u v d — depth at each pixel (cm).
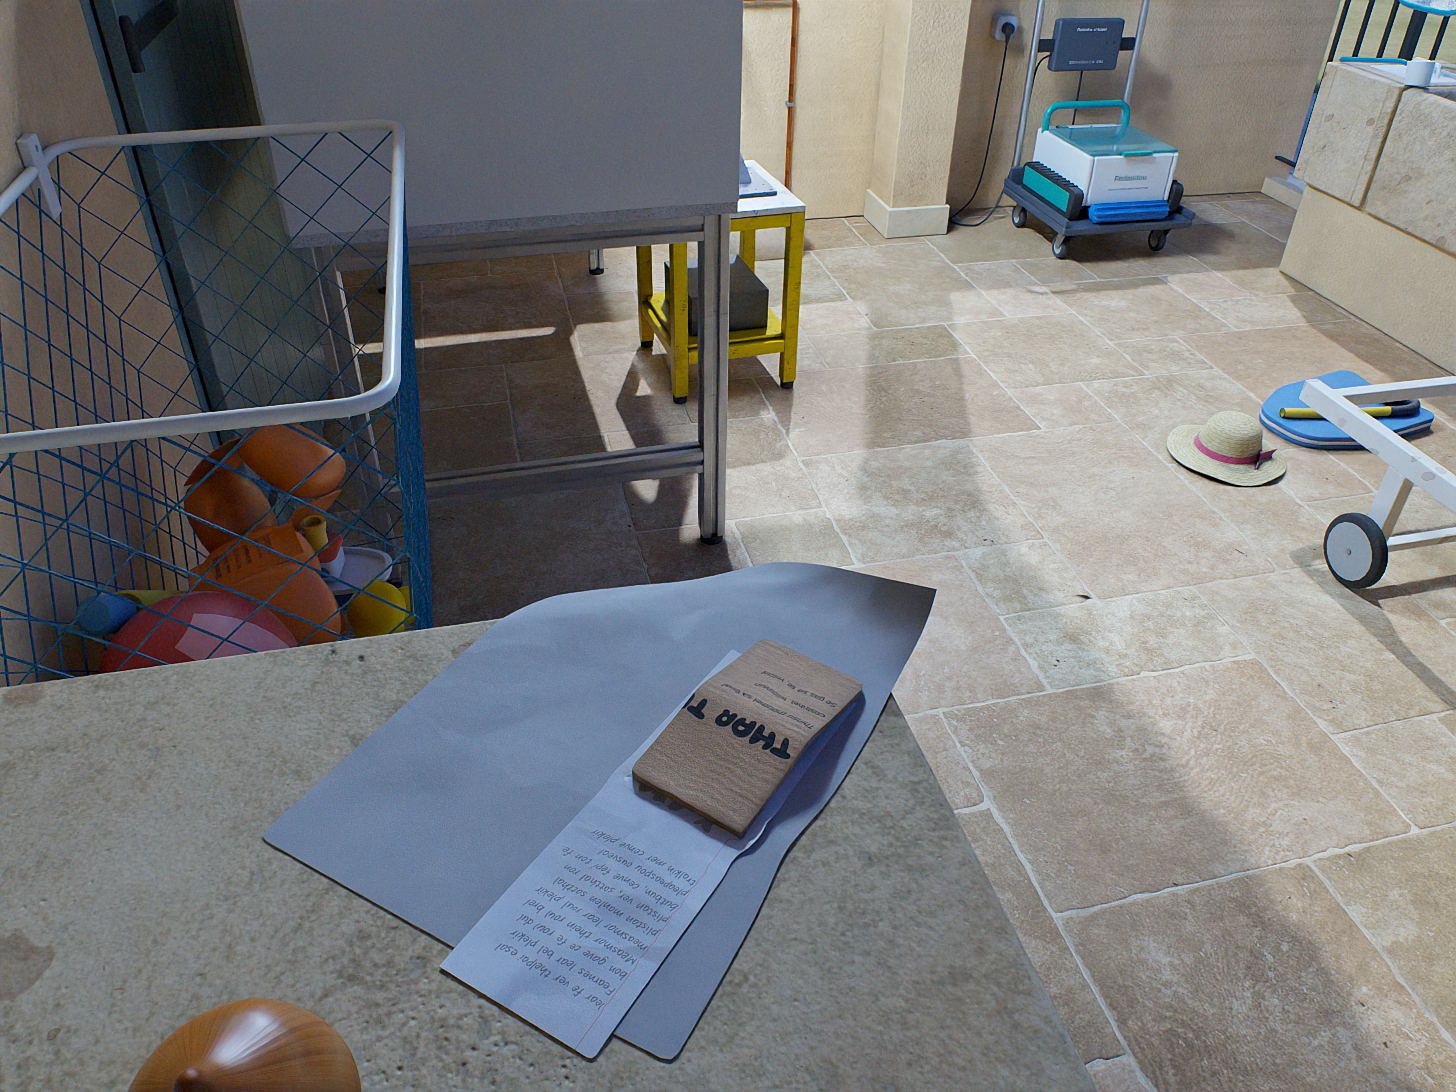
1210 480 239.8
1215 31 368.3
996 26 345.8
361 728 51.6
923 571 210.9
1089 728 176.8
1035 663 189.7
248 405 174.8
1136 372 282.7
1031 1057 38.8
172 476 138.2
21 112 102.9
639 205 170.7
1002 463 244.2
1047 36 355.6
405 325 101.4
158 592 105.7
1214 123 389.1
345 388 178.4
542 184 164.8
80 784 48.4
